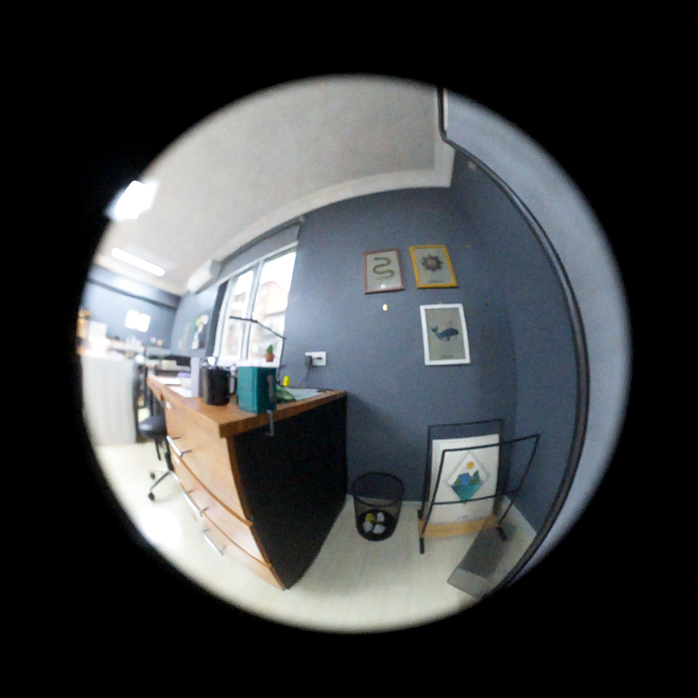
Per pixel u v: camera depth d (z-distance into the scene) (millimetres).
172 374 862
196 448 244
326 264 1050
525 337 537
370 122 425
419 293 835
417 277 831
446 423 702
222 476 204
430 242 852
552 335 355
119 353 956
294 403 433
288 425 382
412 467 712
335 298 983
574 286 78
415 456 719
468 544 289
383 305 886
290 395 484
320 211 1198
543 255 309
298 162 761
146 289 1405
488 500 423
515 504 355
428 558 288
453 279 767
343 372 899
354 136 559
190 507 280
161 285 1726
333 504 576
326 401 602
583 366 76
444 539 368
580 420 68
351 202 1108
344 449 832
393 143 602
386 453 765
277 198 1114
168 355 1039
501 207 436
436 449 626
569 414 237
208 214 990
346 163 826
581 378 78
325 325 975
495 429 610
